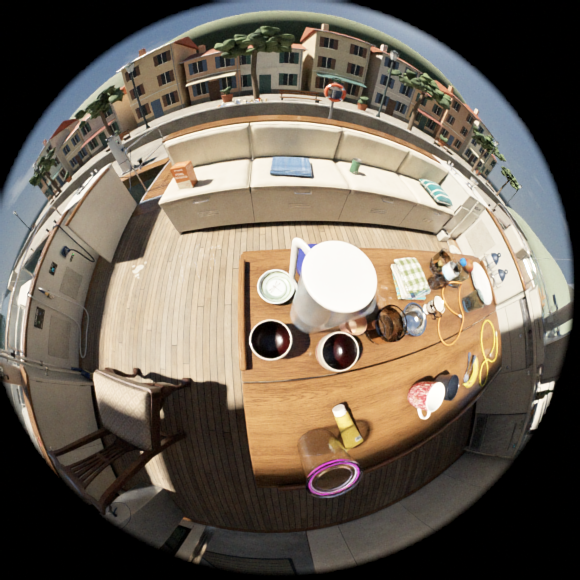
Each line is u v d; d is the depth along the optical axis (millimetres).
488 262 946
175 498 406
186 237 1415
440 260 433
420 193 1158
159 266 1291
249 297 447
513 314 467
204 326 1108
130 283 1219
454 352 372
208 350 1044
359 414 327
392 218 1384
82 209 739
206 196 1063
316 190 1109
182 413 843
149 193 1775
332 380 366
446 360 365
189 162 870
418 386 311
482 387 285
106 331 1018
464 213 1086
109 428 369
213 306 1168
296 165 1074
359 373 371
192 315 1135
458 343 383
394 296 455
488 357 337
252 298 446
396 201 1159
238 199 1159
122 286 1204
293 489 218
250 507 485
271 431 313
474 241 1229
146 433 430
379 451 270
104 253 1151
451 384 291
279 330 397
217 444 768
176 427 787
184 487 513
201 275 1262
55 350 526
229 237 1410
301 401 346
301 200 1219
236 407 900
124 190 1357
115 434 368
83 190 775
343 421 297
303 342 404
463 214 1105
